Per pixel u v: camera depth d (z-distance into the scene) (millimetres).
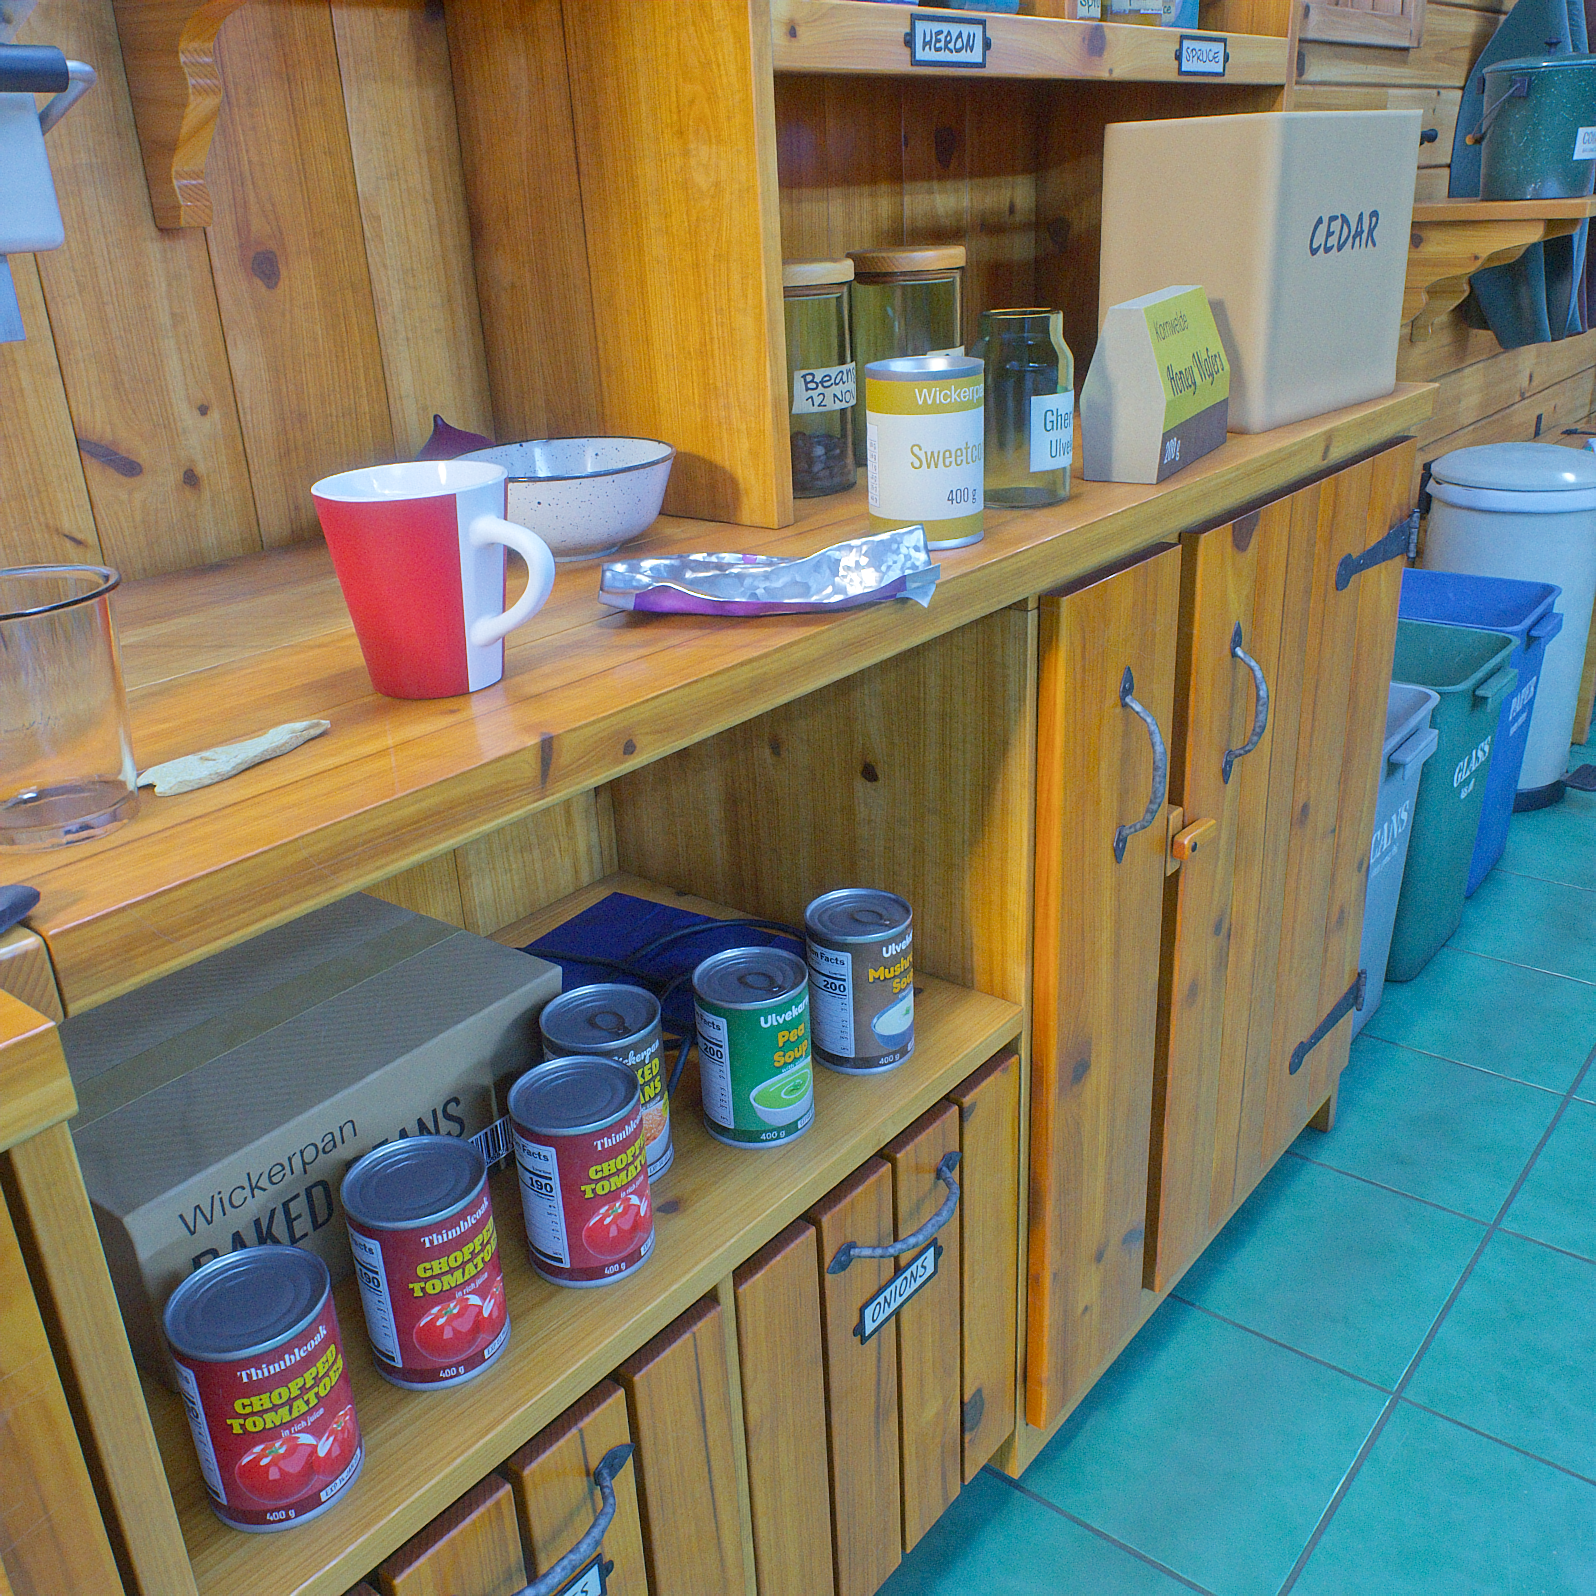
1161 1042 1332
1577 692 2674
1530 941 2267
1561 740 2680
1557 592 2360
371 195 1044
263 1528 711
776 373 984
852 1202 992
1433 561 2663
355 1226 762
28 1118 444
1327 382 1349
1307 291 1283
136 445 953
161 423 962
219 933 549
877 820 1160
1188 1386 1478
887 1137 1010
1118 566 1071
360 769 629
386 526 666
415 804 607
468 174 1095
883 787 1145
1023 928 1103
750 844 1261
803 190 1388
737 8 902
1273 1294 1592
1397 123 1327
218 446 996
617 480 915
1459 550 2595
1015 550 932
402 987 956
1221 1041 1423
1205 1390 1472
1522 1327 1531
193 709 715
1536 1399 1442
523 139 1048
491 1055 938
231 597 916
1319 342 1320
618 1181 843
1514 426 3461
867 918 1039
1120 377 1084
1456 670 2228
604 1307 845
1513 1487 1349
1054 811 1063
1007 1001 1134
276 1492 704
